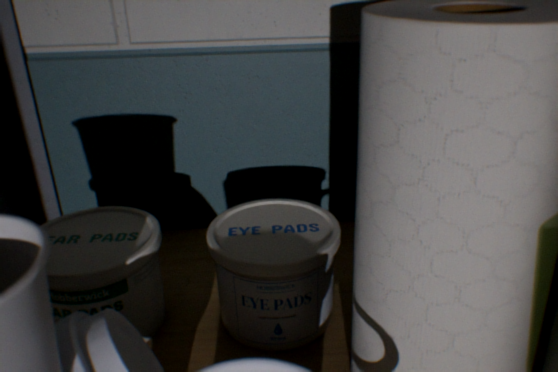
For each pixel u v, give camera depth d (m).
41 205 0.512
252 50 0.470
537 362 0.352
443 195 0.233
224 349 0.370
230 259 0.338
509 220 0.233
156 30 0.456
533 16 0.214
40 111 0.480
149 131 0.494
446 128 0.221
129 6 0.446
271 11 0.455
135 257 0.343
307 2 0.453
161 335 0.385
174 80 0.475
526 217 0.235
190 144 0.502
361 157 0.272
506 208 0.230
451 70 0.211
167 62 0.468
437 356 0.270
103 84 0.473
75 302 0.338
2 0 0.433
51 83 0.470
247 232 0.372
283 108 0.492
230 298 0.361
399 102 0.231
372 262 0.277
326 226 0.377
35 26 0.449
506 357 0.271
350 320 0.395
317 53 0.472
